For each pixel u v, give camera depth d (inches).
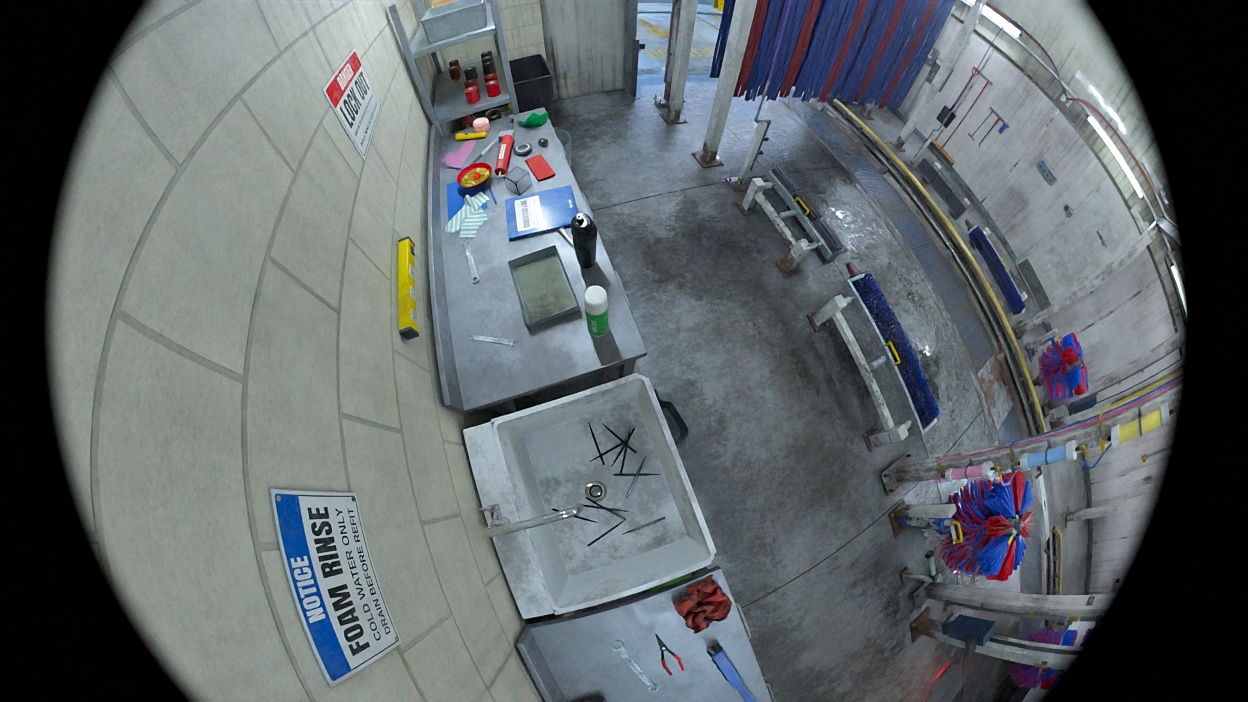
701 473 66.86
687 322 81.45
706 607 26.99
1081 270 53.36
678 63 94.07
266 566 6.64
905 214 102.89
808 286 86.41
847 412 71.49
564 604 29.91
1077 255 54.45
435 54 62.85
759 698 21.61
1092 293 48.22
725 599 27.82
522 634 25.49
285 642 4.95
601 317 36.75
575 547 42.62
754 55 77.71
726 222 95.00
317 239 18.49
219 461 6.70
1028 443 26.21
